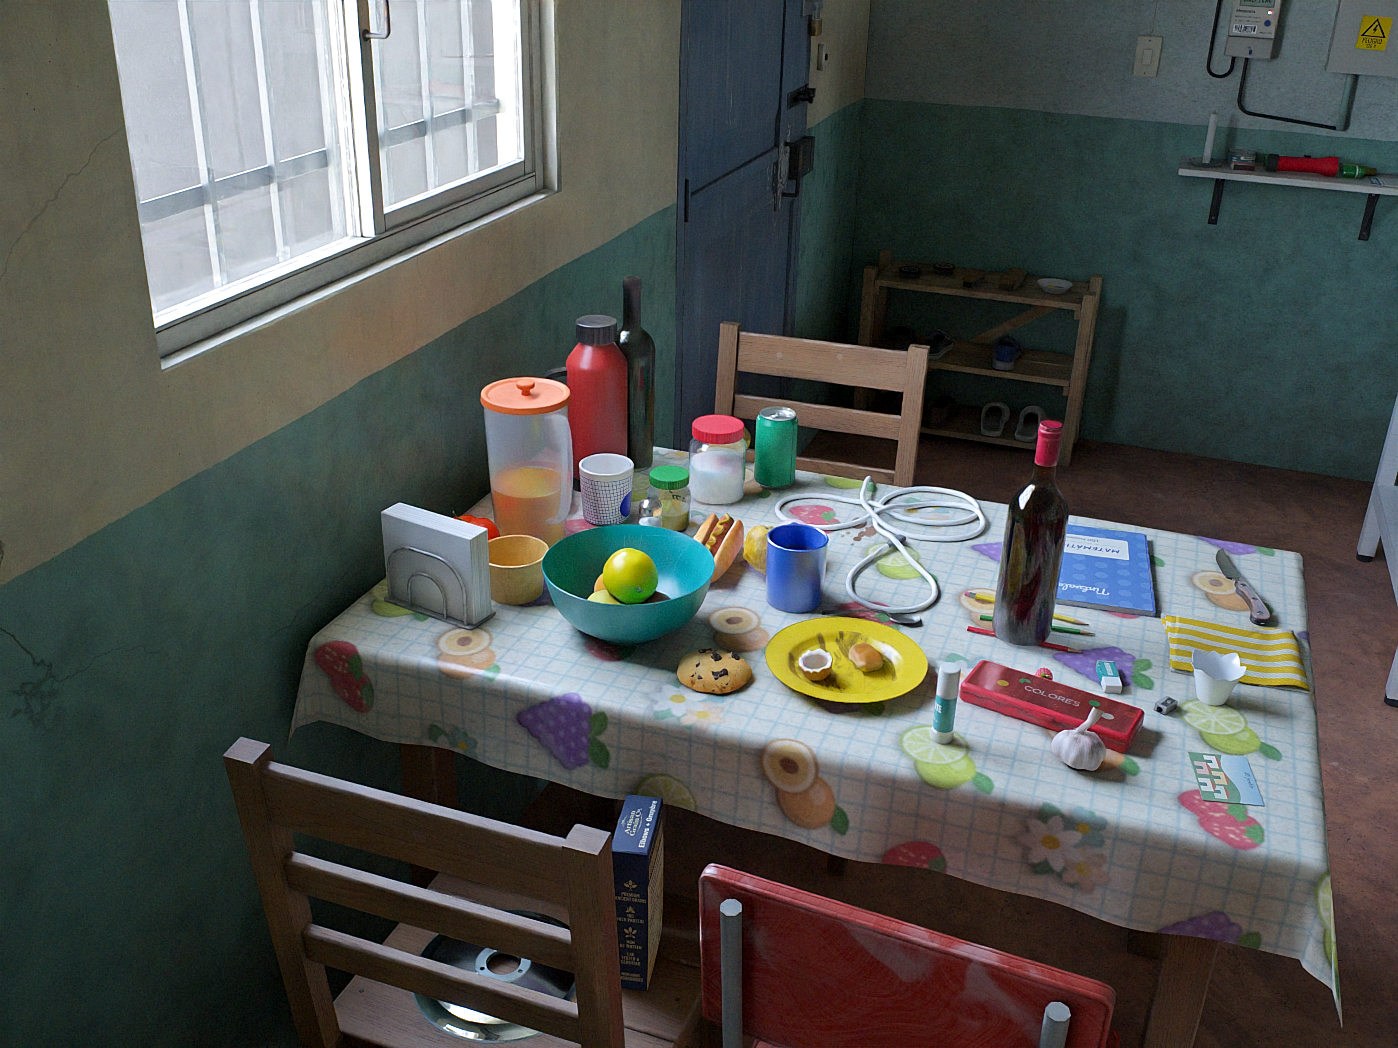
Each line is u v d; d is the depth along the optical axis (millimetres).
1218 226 4031
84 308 1326
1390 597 3502
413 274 1898
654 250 2761
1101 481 4125
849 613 1808
